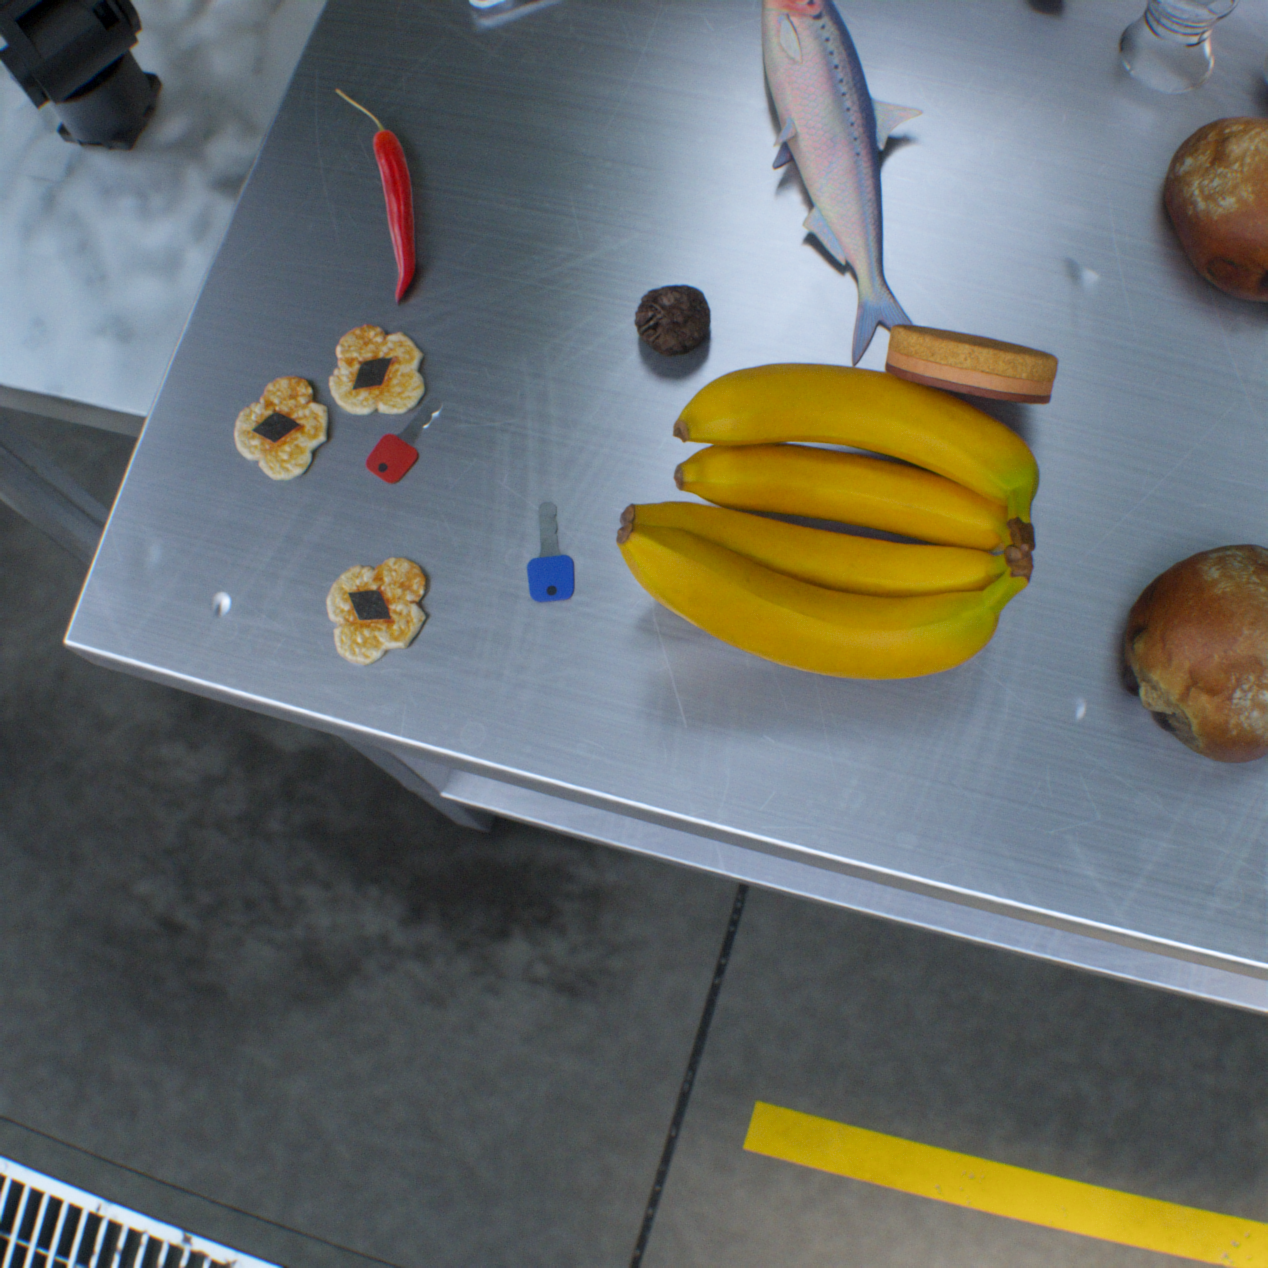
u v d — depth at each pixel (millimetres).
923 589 693
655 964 1543
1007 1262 1436
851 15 820
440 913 1575
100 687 1670
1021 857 696
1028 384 686
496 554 755
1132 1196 1440
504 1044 1535
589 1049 1527
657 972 1541
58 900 1612
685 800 717
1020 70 803
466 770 759
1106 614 722
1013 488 672
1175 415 744
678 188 800
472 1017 1545
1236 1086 1458
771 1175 1479
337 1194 1508
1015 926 1270
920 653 675
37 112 939
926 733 715
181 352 801
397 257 791
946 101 801
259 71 928
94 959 1592
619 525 754
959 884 696
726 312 778
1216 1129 1449
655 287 785
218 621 759
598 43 829
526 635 744
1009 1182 1455
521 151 814
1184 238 752
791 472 705
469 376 781
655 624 740
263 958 1578
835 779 713
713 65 818
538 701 735
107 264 901
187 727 1650
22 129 936
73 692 1672
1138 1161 1449
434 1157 1511
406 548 760
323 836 1606
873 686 723
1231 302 757
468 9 843
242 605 760
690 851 1310
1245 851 687
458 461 770
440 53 836
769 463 702
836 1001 1518
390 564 753
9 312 900
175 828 1622
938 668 681
